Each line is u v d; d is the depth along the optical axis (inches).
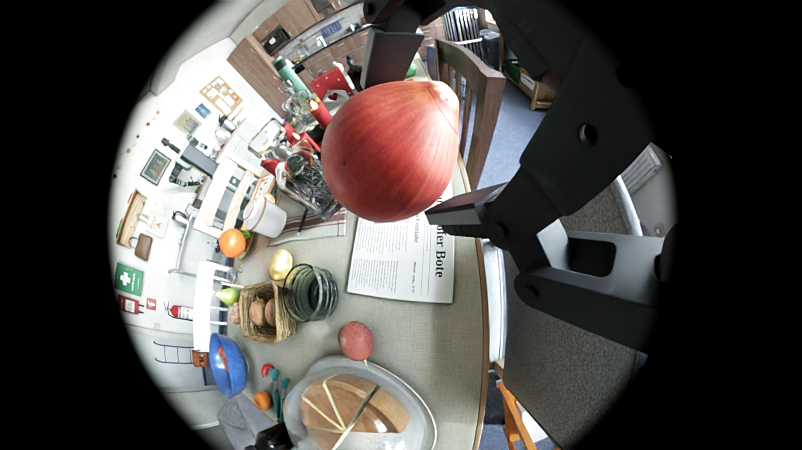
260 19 43.85
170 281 37.20
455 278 10.54
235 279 19.21
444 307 10.08
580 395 2.28
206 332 14.08
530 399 5.55
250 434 12.34
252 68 69.10
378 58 1.97
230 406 11.78
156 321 22.84
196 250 55.65
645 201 12.74
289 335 11.74
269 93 94.25
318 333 12.06
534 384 5.88
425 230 12.13
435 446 5.76
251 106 88.00
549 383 4.66
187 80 32.00
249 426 9.38
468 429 5.86
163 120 27.37
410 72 21.96
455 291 10.23
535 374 6.27
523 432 7.53
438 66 16.17
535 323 8.06
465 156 47.34
